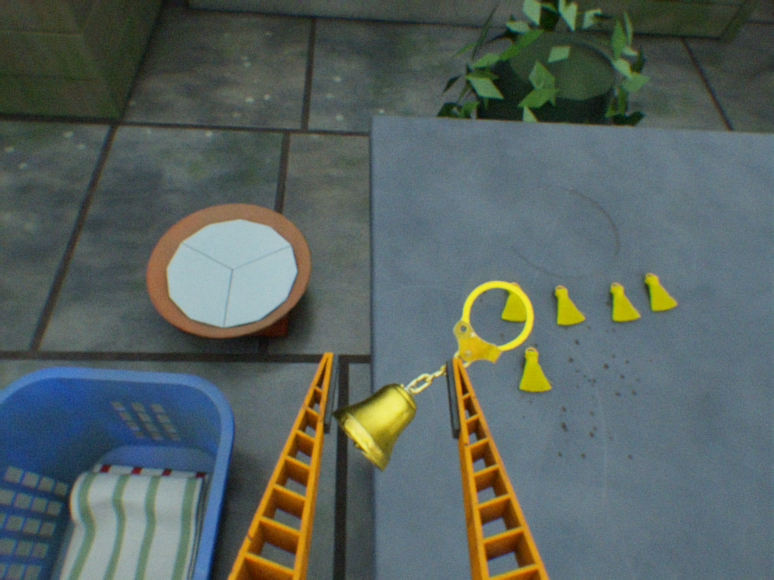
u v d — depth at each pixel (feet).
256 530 0.435
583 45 2.303
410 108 5.282
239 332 3.415
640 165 1.500
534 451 1.044
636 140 1.555
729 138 1.593
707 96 5.766
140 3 5.226
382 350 1.133
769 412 1.128
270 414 3.546
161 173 4.582
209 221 3.928
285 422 3.525
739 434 1.096
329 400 0.561
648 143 1.552
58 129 4.759
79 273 3.999
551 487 1.010
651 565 0.951
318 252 4.273
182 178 4.571
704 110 5.633
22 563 2.742
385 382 1.095
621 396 1.120
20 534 2.730
